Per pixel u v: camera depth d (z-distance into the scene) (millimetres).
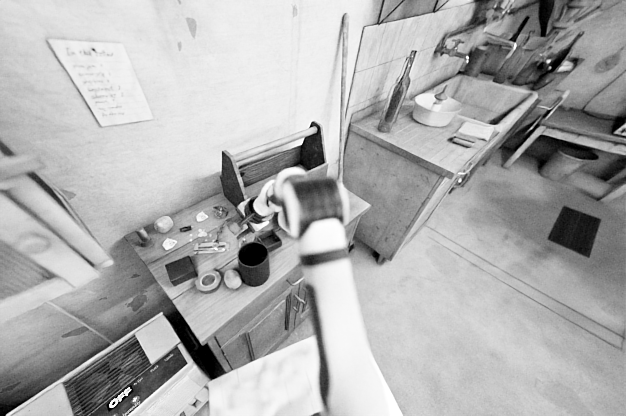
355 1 934
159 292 1041
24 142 542
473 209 2283
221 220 834
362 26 1026
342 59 991
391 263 1785
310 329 1415
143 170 713
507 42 1650
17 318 736
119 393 750
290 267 735
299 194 251
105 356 812
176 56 625
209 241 771
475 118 2093
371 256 1809
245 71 764
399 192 1343
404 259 1821
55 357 891
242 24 692
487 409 1276
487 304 1648
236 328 737
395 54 1292
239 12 673
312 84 993
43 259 420
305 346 621
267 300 792
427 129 1370
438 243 1963
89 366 791
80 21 507
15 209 364
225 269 711
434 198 1341
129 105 608
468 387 1323
